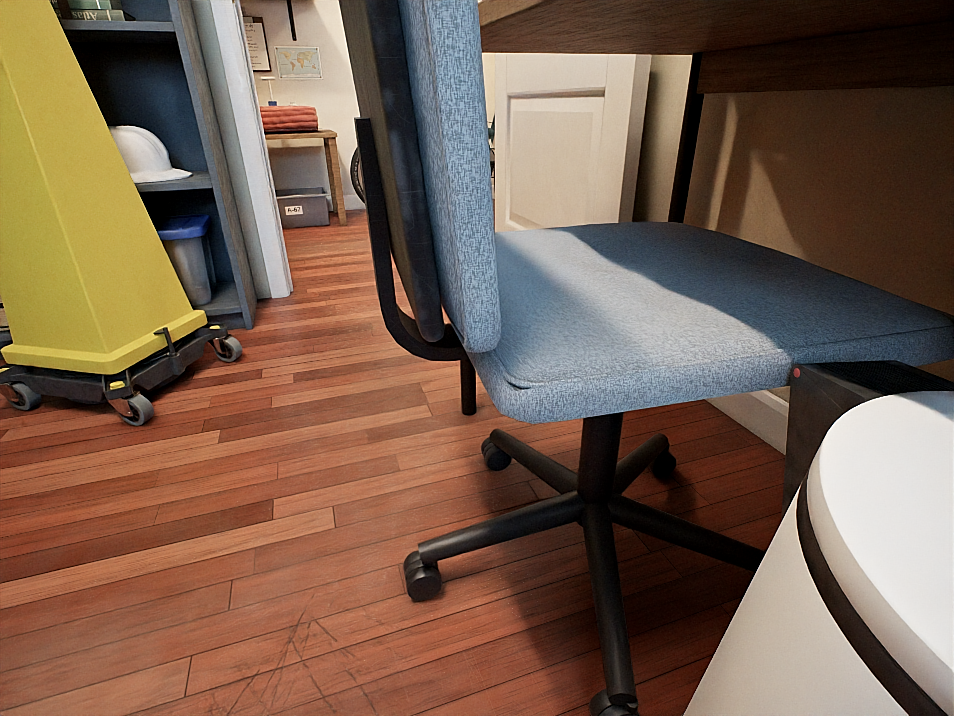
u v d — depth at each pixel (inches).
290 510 35.04
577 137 53.52
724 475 37.57
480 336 13.66
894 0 18.83
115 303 44.46
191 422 45.06
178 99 60.91
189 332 51.35
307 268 87.32
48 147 39.15
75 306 42.73
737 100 39.17
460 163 11.60
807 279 20.74
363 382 51.07
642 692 23.89
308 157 127.90
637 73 43.29
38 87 38.47
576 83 51.80
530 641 26.24
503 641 26.27
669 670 24.79
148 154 55.52
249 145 64.98
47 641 26.67
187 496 36.47
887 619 8.37
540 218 64.88
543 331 16.59
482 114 11.37
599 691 23.97
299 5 114.49
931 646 7.73
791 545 11.37
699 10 20.21
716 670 15.26
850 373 14.58
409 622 27.32
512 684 24.32
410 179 12.05
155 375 47.59
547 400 14.19
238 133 64.13
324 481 37.69
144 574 30.42
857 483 10.20
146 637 26.79
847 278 20.87
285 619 27.60
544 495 35.97
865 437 11.29
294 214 115.39
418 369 53.38
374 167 17.76
